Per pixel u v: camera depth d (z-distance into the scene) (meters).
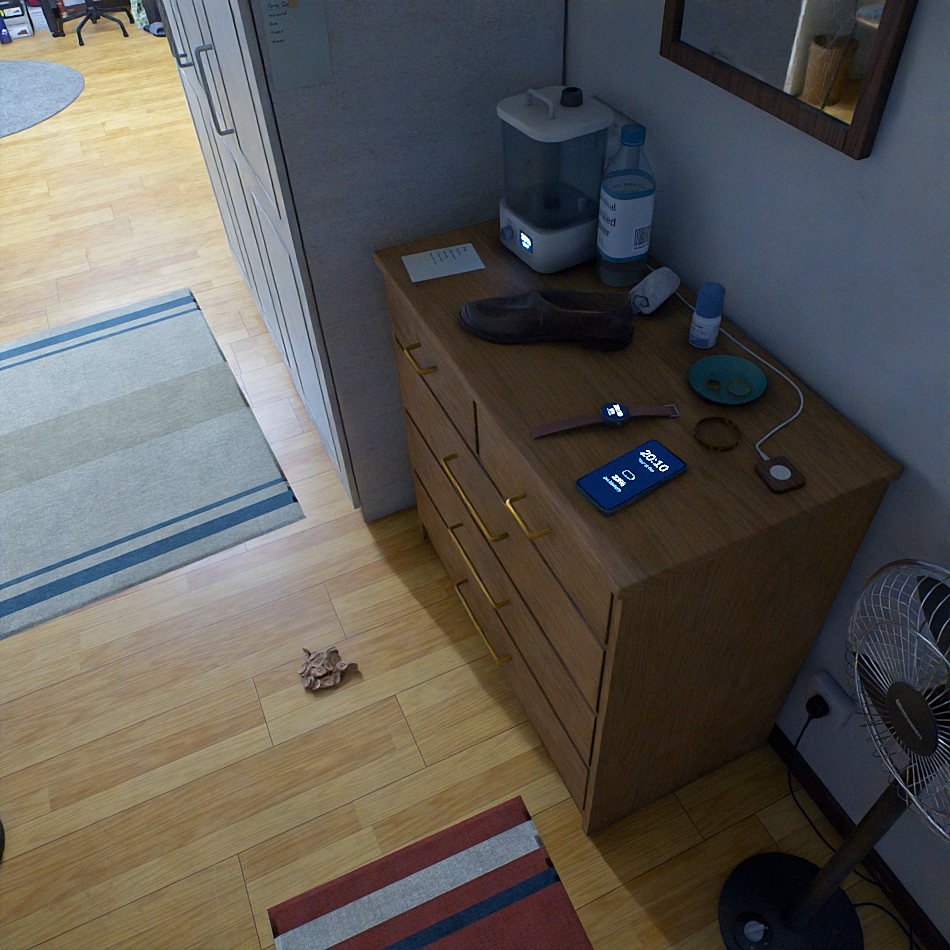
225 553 2.154
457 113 1.549
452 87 1.511
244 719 1.814
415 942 1.481
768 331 1.296
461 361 1.300
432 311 1.401
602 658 1.151
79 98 4.500
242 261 2.775
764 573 1.142
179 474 2.364
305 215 1.553
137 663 1.927
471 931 1.490
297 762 1.738
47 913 1.545
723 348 1.295
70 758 1.766
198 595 2.060
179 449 2.439
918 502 1.123
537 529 1.226
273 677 1.886
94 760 1.760
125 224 3.451
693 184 1.346
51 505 2.298
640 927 1.486
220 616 2.012
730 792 1.653
